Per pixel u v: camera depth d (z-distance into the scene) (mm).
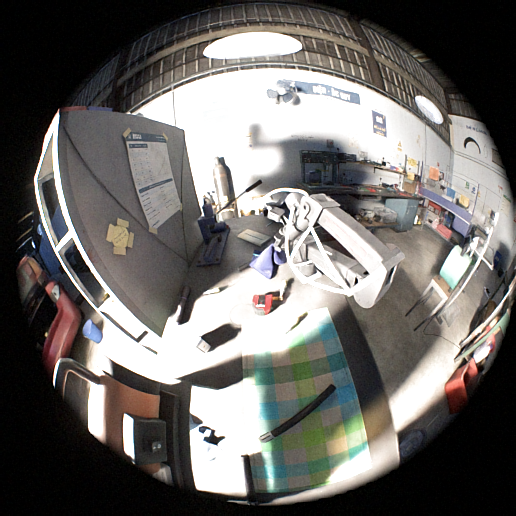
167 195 552
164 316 450
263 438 114
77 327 544
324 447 80
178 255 637
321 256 371
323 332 332
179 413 99
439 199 1562
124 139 223
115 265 262
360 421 111
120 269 280
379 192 1667
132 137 253
